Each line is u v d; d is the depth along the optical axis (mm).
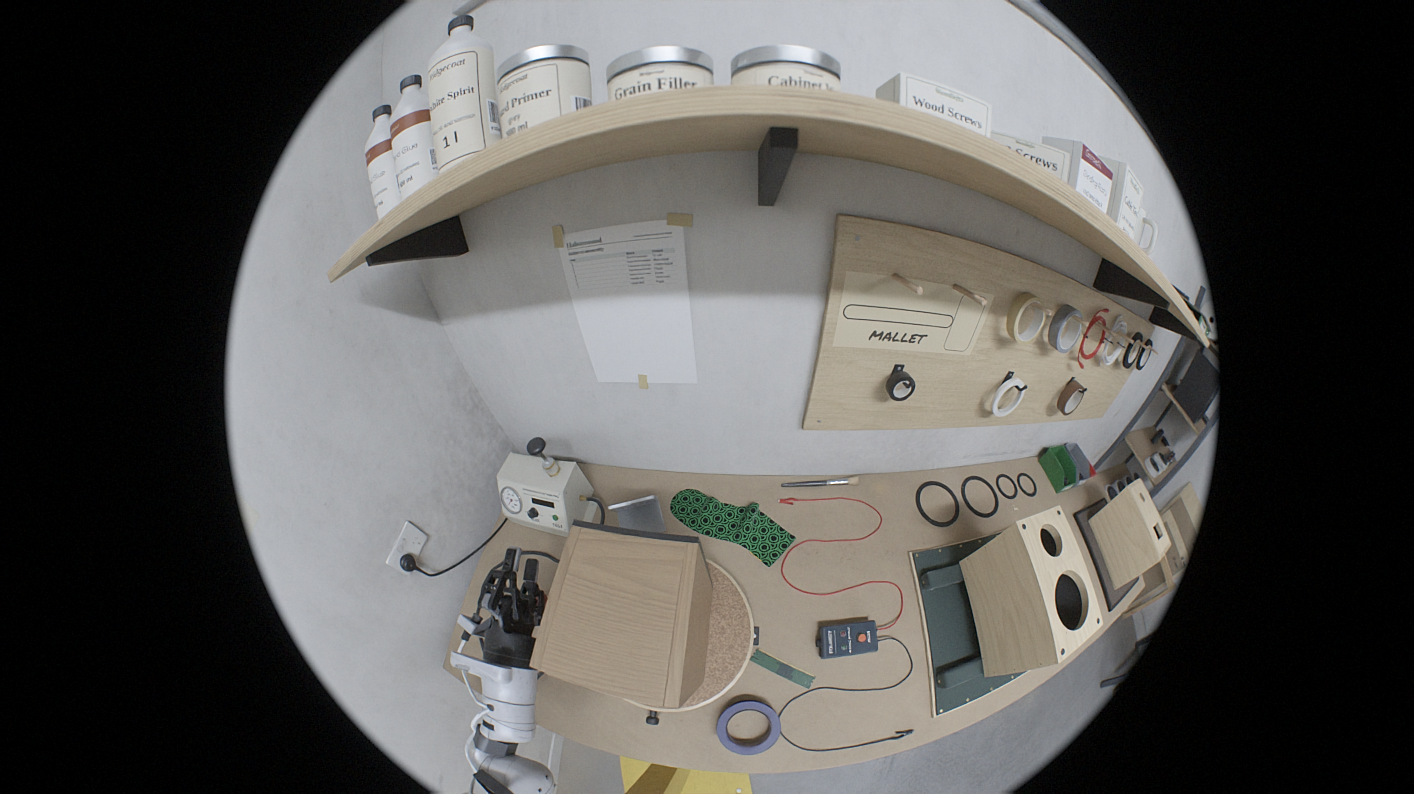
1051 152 102
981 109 118
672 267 412
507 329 503
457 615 419
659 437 679
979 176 155
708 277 425
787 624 458
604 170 321
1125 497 278
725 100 112
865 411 553
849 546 577
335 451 217
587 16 157
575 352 532
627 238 385
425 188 127
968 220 307
